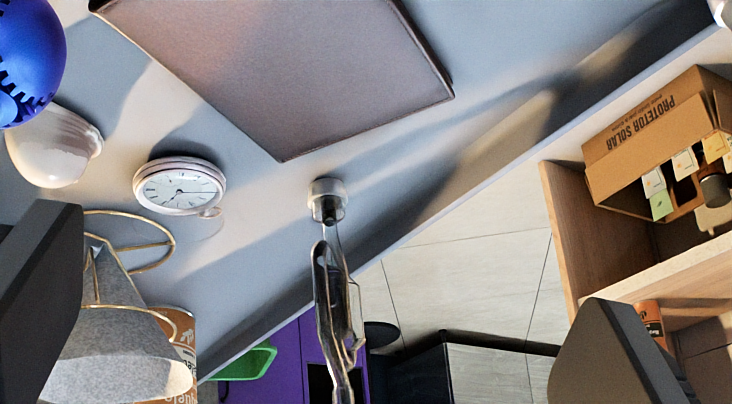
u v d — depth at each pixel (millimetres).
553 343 3642
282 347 2638
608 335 108
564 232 1456
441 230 2376
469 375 3262
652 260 1597
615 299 1322
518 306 3099
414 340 3476
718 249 1132
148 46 288
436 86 323
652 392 95
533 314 3206
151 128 361
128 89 330
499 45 312
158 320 583
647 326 1315
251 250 504
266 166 403
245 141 378
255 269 535
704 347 1477
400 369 3536
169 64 300
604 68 317
